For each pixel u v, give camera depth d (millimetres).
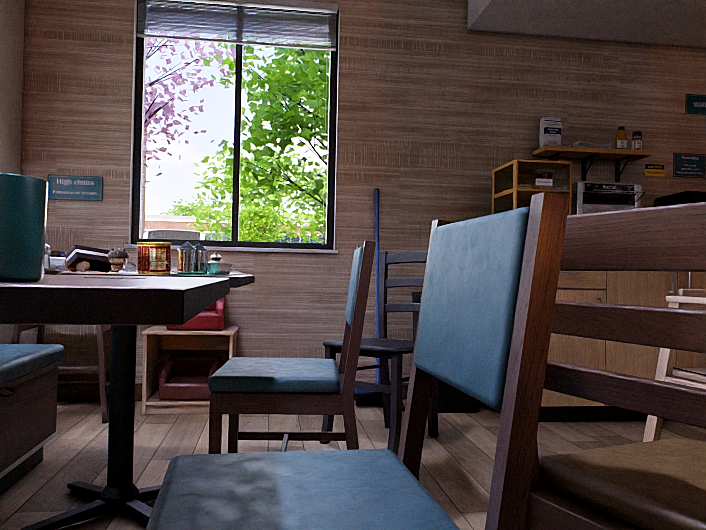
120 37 3688
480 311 835
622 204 3552
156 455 2610
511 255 768
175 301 493
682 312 759
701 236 726
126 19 3693
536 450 1057
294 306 3814
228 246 3832
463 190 3963
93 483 2255
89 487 2091
